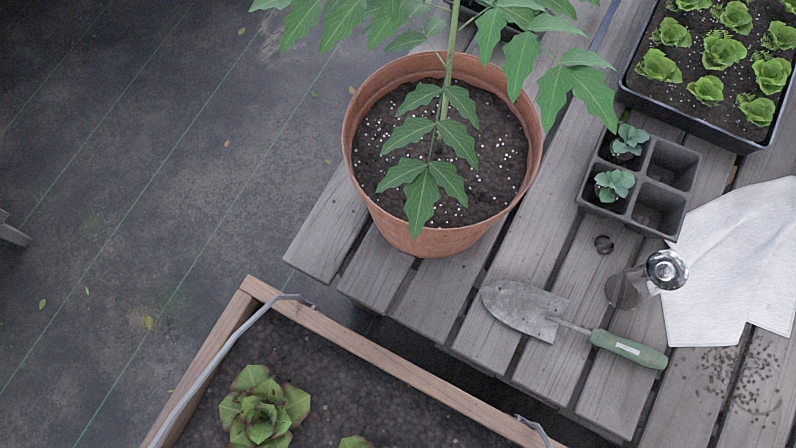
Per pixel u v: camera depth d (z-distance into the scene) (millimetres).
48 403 1566
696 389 823
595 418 814
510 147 746
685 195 859
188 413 815
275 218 1728
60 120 1863
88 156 1816
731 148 932
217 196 1757
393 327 1611
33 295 1669
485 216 715
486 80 769
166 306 1648
